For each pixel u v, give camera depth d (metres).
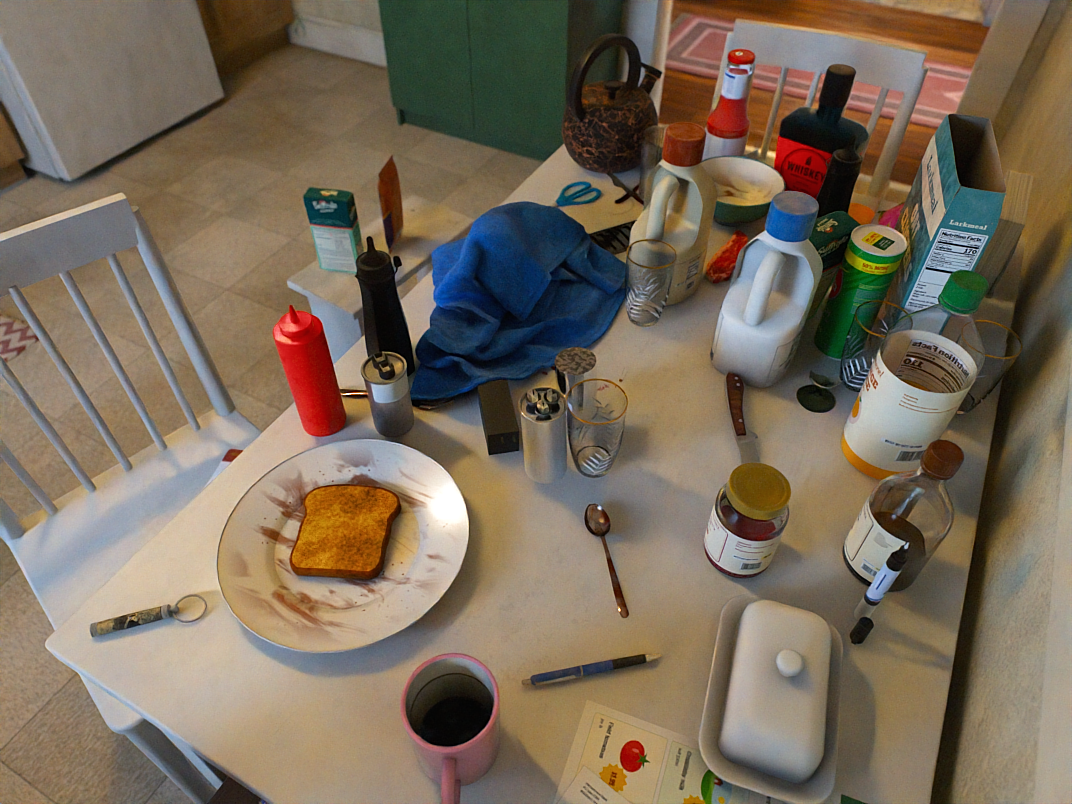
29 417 1.979
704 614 0.790
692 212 1.054
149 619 0.773
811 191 1.272
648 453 0.937
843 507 0.883
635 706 0.724
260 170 2.826
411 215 1.738
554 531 0.859
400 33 2.756
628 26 2.786
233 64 3.389
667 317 1.113
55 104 2.550
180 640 0.768
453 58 2.715
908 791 0.674
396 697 0.729
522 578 0.818
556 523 0.866
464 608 0.793
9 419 1.974
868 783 0.678
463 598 0.801
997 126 2.434
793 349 0.992
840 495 0.894
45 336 1.114
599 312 1.112
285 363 0.867
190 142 2.968
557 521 0.868
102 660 0.754
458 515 0.850
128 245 1.137
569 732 0.708
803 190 1.281
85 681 1.040
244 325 2.229
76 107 2.616
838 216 0.980
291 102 3.203
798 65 1.569
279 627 0.759
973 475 0.915
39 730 1.436
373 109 3.162
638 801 0.667
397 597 0.788
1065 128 1.423
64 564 1.163
